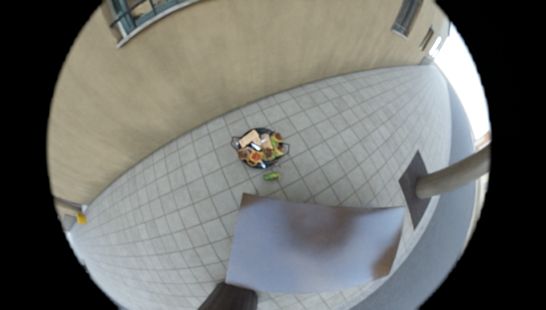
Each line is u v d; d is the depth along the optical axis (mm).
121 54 313
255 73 1092
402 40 1134
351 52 1258
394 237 519
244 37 729
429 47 1469
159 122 970
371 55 1425
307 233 596
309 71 1360
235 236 592
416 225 822
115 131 668
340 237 574
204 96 1042
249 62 955
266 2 518
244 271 511
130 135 832
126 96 557
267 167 1142
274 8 577
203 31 555
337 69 1511
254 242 581
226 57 819
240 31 672
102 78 299
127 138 826
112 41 192
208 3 395
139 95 638
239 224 617
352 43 1104
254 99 1412
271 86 1344
